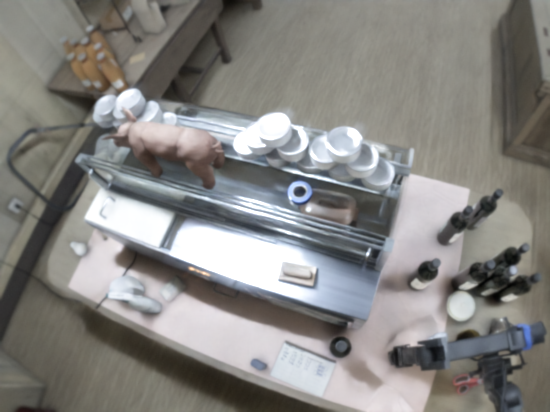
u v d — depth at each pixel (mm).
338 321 1139
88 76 1843
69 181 2550
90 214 1220
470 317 1242
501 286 1089
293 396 1201
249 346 1299
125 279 1338
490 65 2693
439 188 1489
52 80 2131
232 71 2955
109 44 2199
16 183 2094
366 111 2600
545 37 1741
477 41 2835
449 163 2333
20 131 2023
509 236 1355
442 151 2380
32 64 1953
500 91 2561
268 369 1254
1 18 1617
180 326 1359
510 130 2279
